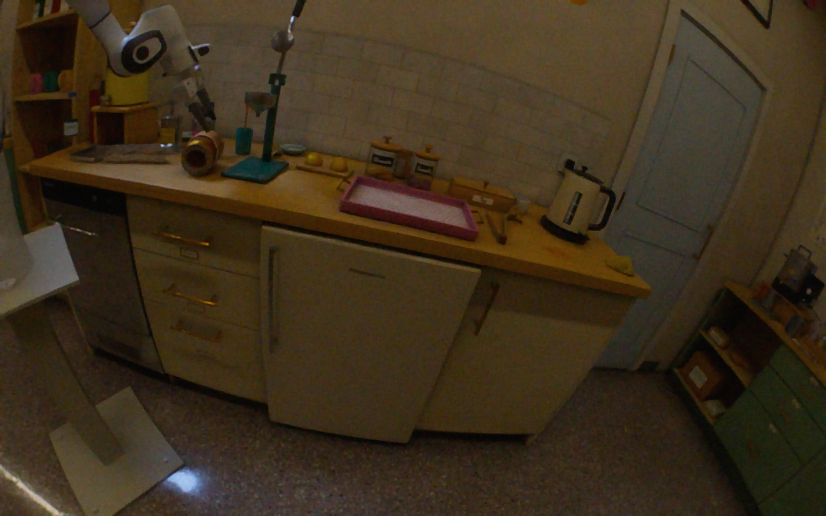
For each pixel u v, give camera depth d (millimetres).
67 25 712
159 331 927
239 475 897
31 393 678
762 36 895
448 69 1092
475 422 1190
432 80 1111
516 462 1234
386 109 1156
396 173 1137
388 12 986
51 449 578
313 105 1130
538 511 1027
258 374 1022
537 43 1049
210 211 740
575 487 1142
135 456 761
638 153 1258
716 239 1480
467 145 1234
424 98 1142
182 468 825
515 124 1197
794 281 1143
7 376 640
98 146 770
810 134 1130
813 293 1026
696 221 1439
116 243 753
